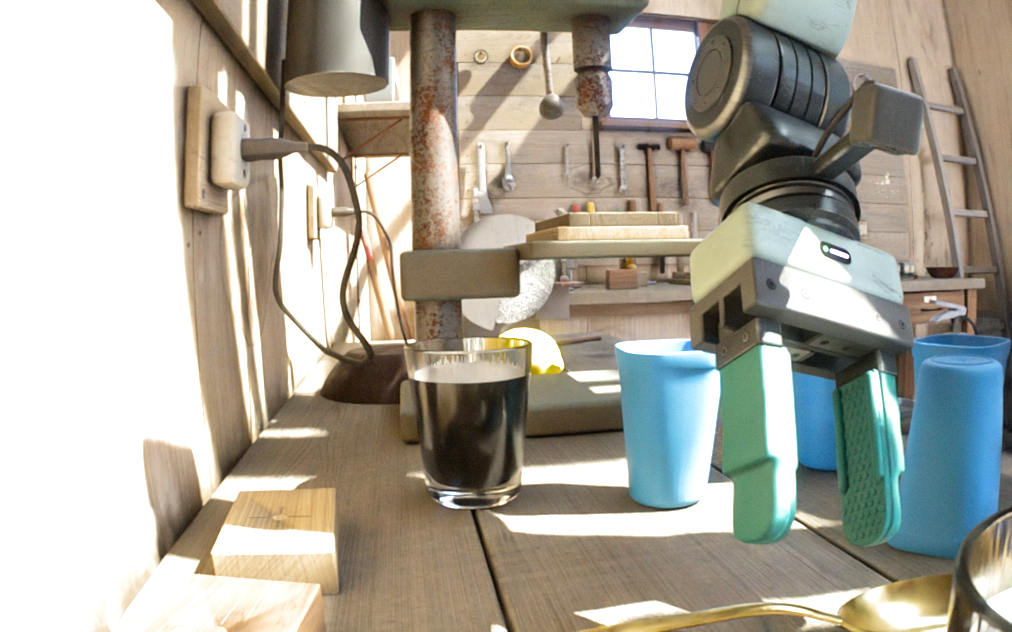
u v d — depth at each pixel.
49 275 0.245
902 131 0.228
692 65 0.375
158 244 0.391
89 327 0.285
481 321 1.071
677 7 3.040
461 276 0.651
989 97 3.048
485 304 1.071
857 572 0.300
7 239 0.208
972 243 3.335
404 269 0.644
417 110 0.656
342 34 0.609
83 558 0.249
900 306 0.286
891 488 0.252
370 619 0.288
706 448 0.418
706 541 0.366
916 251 3.299
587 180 2.997
